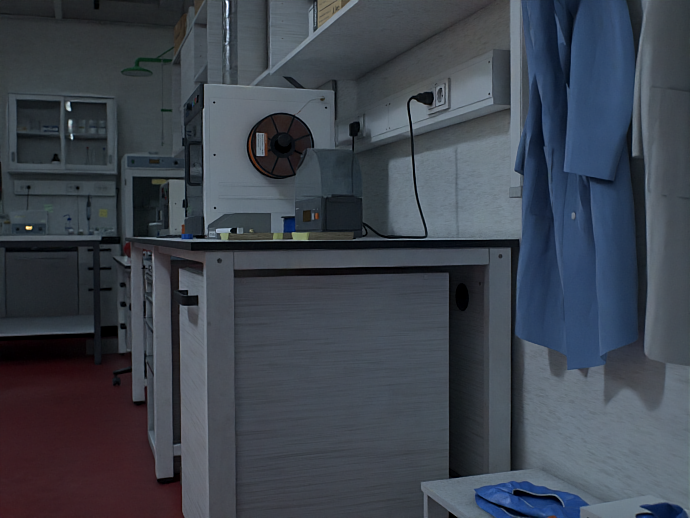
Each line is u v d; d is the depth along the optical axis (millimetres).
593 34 1501
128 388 4641
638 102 1287
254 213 2245
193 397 2002
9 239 5274
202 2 4575
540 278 1683
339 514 1808
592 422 1625
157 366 2842
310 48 2471
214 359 1652
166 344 2850
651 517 1182
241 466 1731
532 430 1845
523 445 1883
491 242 1856
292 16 2897
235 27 3991
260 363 1739
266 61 4397
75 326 5786
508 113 1930
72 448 3336
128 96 7808
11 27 7440
